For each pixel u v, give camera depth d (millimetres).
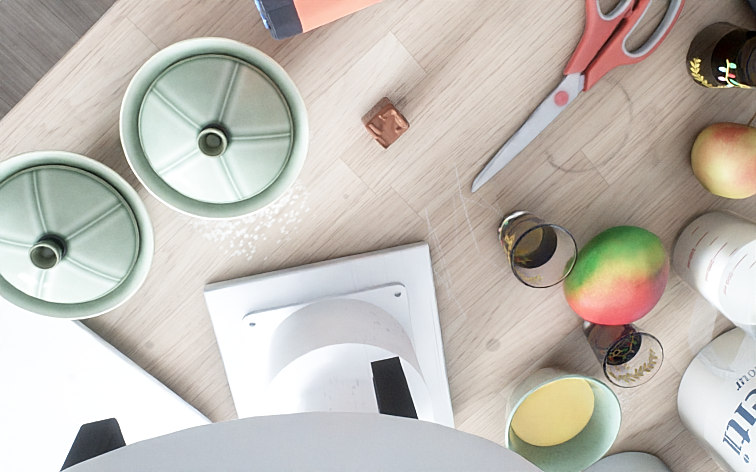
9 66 1263
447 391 560
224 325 510
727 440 540
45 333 486
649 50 487
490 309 554
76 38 1263
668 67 506
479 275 542
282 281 505
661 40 486
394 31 468
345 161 494
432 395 559
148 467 54
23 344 486
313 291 511
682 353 597
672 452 635
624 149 523
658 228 551
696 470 647
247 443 55
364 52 470
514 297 553
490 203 522
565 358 581
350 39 465
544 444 579
